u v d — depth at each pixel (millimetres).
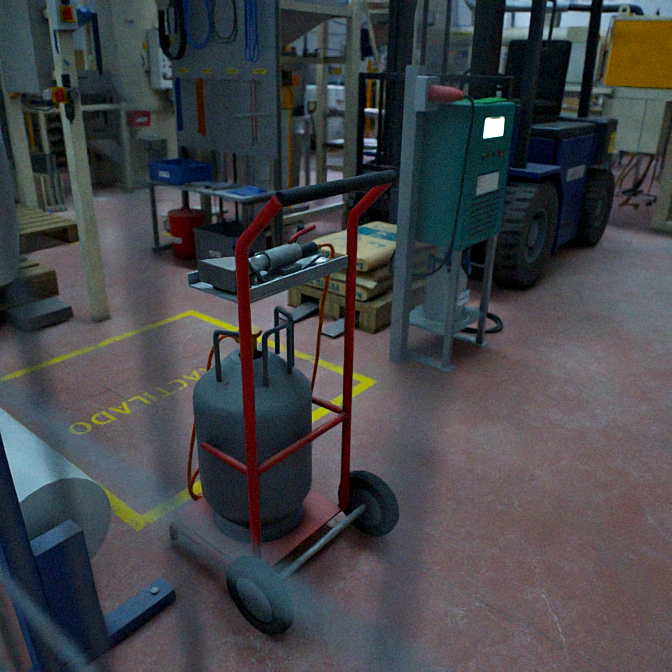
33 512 1208
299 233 1346
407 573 77
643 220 5558
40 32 2597
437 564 1612
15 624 1396
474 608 1477
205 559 1612
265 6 3308
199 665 130
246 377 1206
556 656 1350
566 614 1460
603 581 1558
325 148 5942
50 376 2542
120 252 4253
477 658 1346
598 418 2312
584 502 1853
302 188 1038
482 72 3153
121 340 2891
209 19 3569
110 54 5987
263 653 1350
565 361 2769
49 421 132
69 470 1295
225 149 3871
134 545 1652
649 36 4422
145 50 6152
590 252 4488
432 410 2350
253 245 3800
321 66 5603
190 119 3995
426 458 2058
